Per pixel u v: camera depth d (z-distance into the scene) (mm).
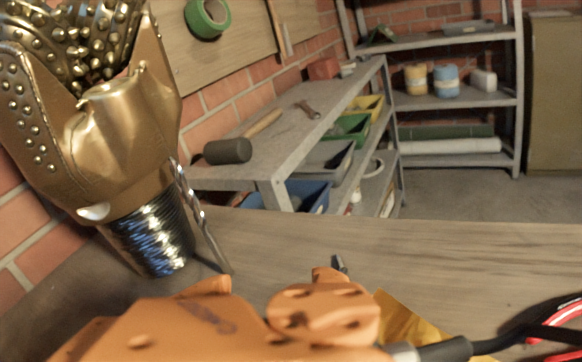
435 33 1637
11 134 198
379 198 1257
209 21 669
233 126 901
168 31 647
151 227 318
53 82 206
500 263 240
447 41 1415
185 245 363
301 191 907
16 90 181
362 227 345
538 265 222
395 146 1588
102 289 365
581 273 196
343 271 291
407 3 1711
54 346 286
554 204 1324
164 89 308
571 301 170
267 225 400
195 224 452
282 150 660
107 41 244
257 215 428
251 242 378
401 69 1967
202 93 792
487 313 205
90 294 361
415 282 257
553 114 1309
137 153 262
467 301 221
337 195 910
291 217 402
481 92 1599
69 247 490
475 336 193
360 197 1255
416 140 1995
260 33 957
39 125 199
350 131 1286
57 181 224
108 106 233
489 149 1665
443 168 1935
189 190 285
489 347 59
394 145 1587
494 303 210
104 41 242
